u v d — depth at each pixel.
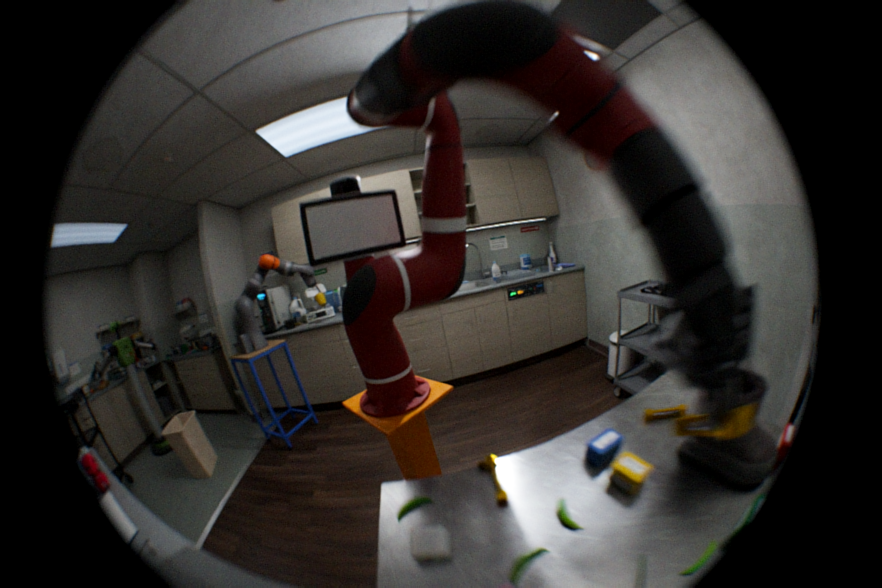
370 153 2.177
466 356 2.207
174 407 1.941
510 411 1.711
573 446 0.357
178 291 2.325
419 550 0.210
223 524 0.650
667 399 0.340
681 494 0.131
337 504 1.043
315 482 1.225
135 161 0.516
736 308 0.073
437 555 0.203
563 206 2.271
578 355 2.218
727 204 0.528
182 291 2.336
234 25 0.260
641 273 1.439
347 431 1.821
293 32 0.494
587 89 0.105
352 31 0.626
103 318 1.001
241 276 2.309
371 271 0.499
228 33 0.283
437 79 0.144
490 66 0.105
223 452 1.418
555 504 0.251
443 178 0.481
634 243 1.448
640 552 0.092
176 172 0.984
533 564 0.161
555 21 0.062
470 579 0.161
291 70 0.755
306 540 0.739
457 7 0.079
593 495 0.235
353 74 0.976
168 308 2.180
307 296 1.936
